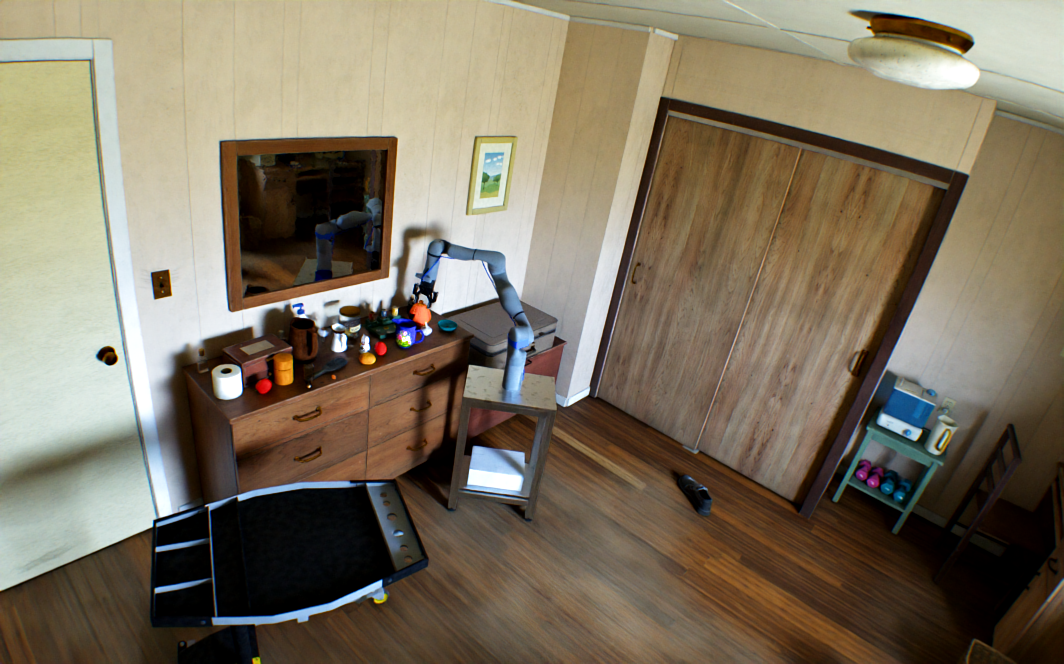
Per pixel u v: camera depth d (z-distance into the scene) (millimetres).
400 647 2282
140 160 1942
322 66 2319
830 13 1339
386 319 2978
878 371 2935
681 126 3338
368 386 2626
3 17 1446
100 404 2169
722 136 3198
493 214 3504
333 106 2434
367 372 2569
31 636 1961
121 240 1990
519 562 2781
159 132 1953
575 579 2739
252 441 2253
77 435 2138
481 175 3274
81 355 2043
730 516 3307
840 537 3267
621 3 2147
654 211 3586
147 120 1905
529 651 2360
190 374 2328
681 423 3833
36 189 1723
